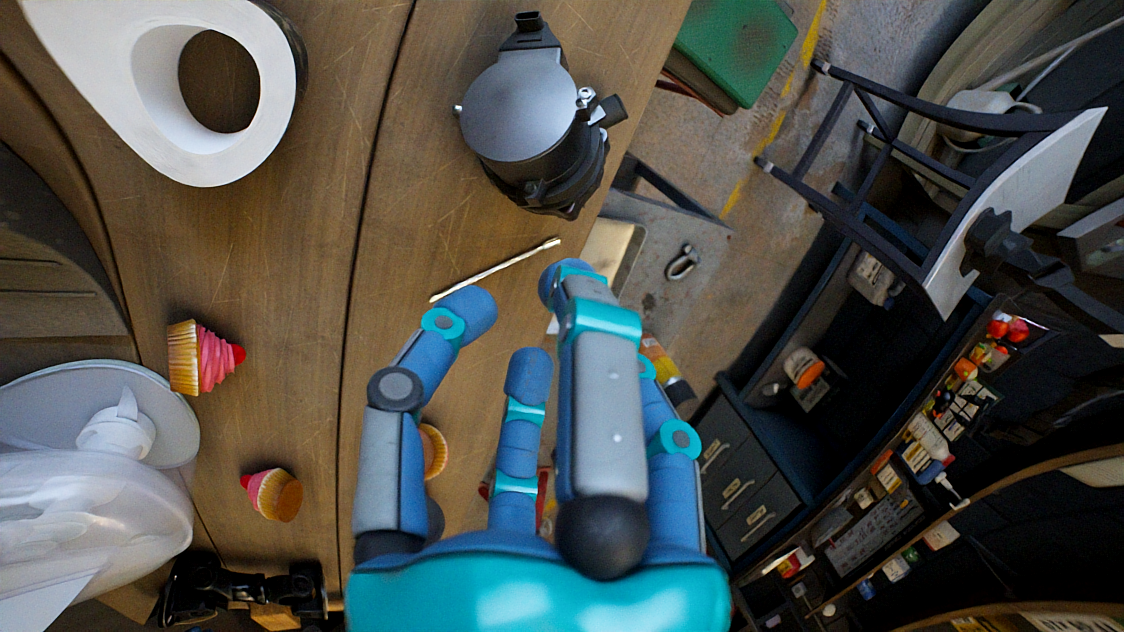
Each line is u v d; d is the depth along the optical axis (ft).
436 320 0.428
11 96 0.619
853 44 3.914
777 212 5.265
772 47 2.148
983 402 3.337
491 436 1.784
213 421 1.253
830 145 4.836
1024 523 4.103
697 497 0.371
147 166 0.734
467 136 0.753
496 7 0.842
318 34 0.742
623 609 0.191
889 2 3.663
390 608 0.193
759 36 2.082
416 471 0.318
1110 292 3.803
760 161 4.459
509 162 0.734
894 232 4.490
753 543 5.987
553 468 3.907
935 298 3.042
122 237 0.795
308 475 1.577
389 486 0.293
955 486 4.696
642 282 2.821
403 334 1.322
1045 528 3.994
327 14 0.720
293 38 0.661
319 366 1.284
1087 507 3.833
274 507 1.341
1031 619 3.696
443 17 0.821
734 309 6.200
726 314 6.206
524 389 0.513
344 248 1.086
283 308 1.120
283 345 1.191
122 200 0.750
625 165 3.688
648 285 2.856
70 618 5.771
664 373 2.830
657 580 0.204
